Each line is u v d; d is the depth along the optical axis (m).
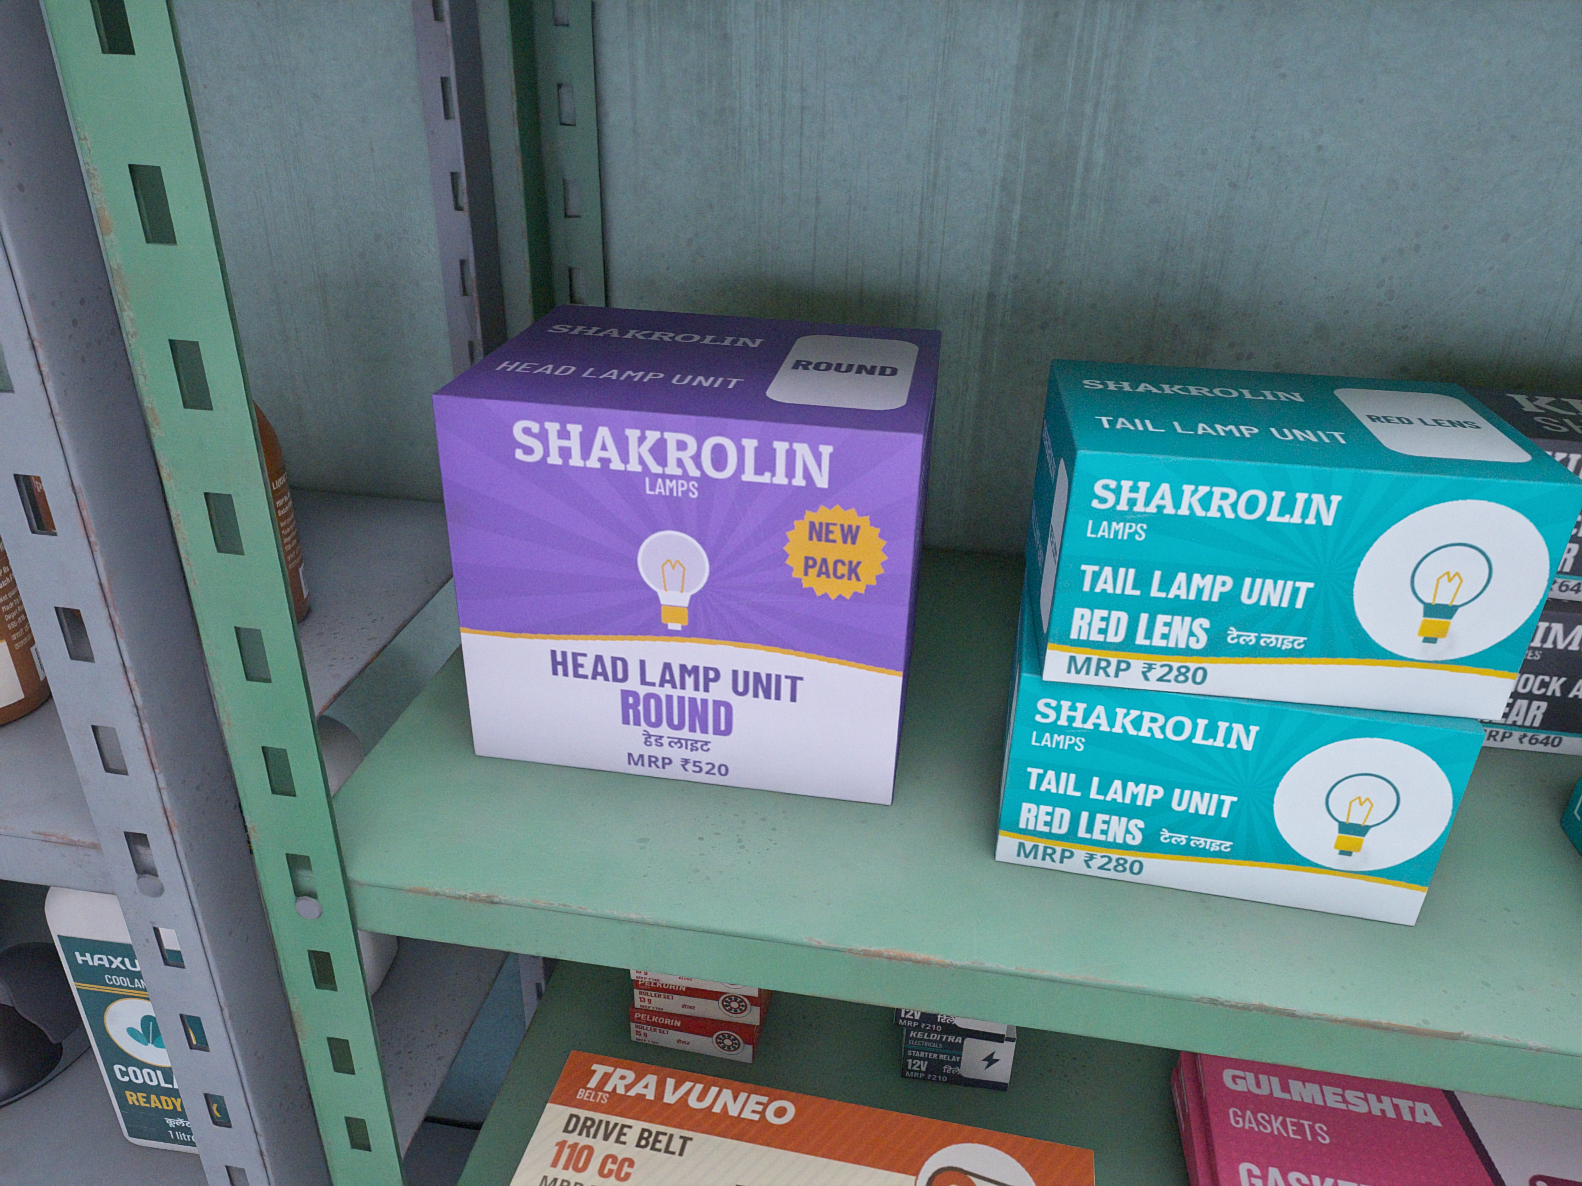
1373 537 0.381
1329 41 0.577
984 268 0.654
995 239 0.646
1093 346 0.664
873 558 0.444
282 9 0.651
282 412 0.770
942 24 0.601
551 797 0.497
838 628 0.461
